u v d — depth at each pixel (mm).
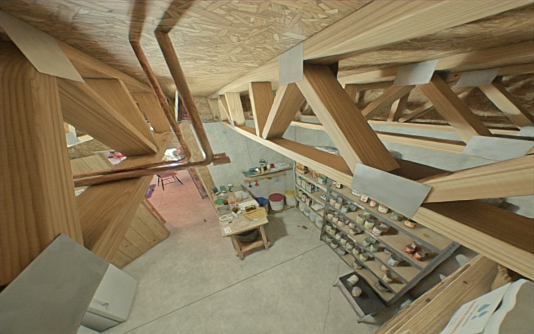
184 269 2258
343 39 250
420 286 1719
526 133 690
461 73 789
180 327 1665
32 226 147
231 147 2497
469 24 278
